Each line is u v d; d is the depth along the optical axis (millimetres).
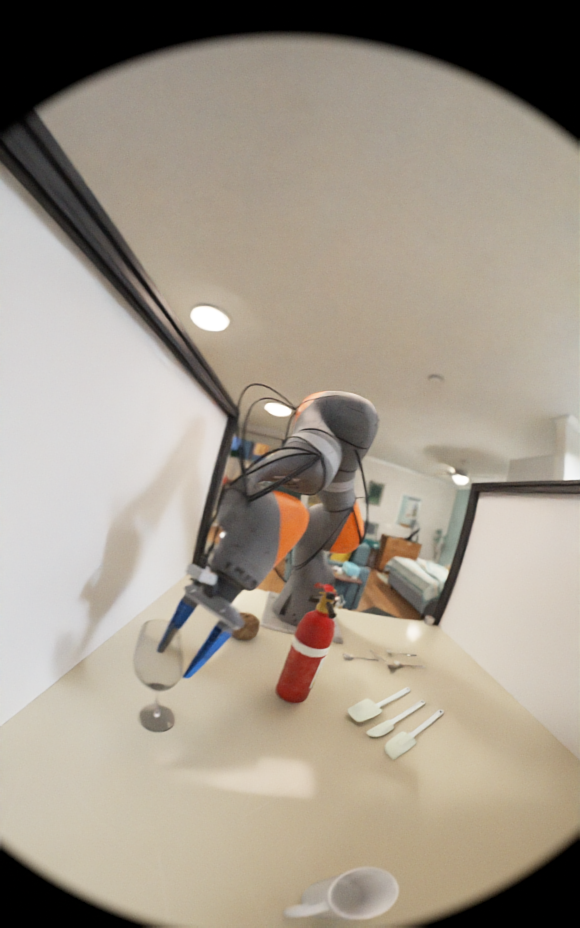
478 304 832
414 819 140
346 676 602
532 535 648
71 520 333
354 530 828
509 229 355
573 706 205
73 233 129
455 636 890
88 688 305
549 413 1292
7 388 162
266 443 5664
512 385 1288
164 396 535
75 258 164
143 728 280
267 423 5130
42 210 73
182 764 236
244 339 1994
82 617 375
